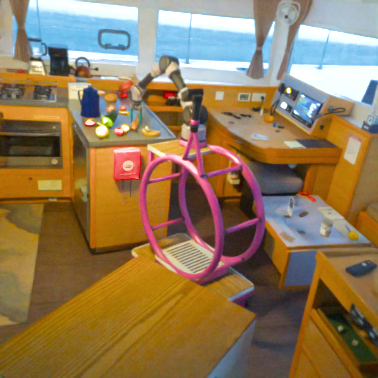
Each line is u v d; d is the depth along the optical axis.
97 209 3.130
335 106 3.753
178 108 4.497
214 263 2.450
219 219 2.349
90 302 1.706
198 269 2.824
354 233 3.104
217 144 4.162
